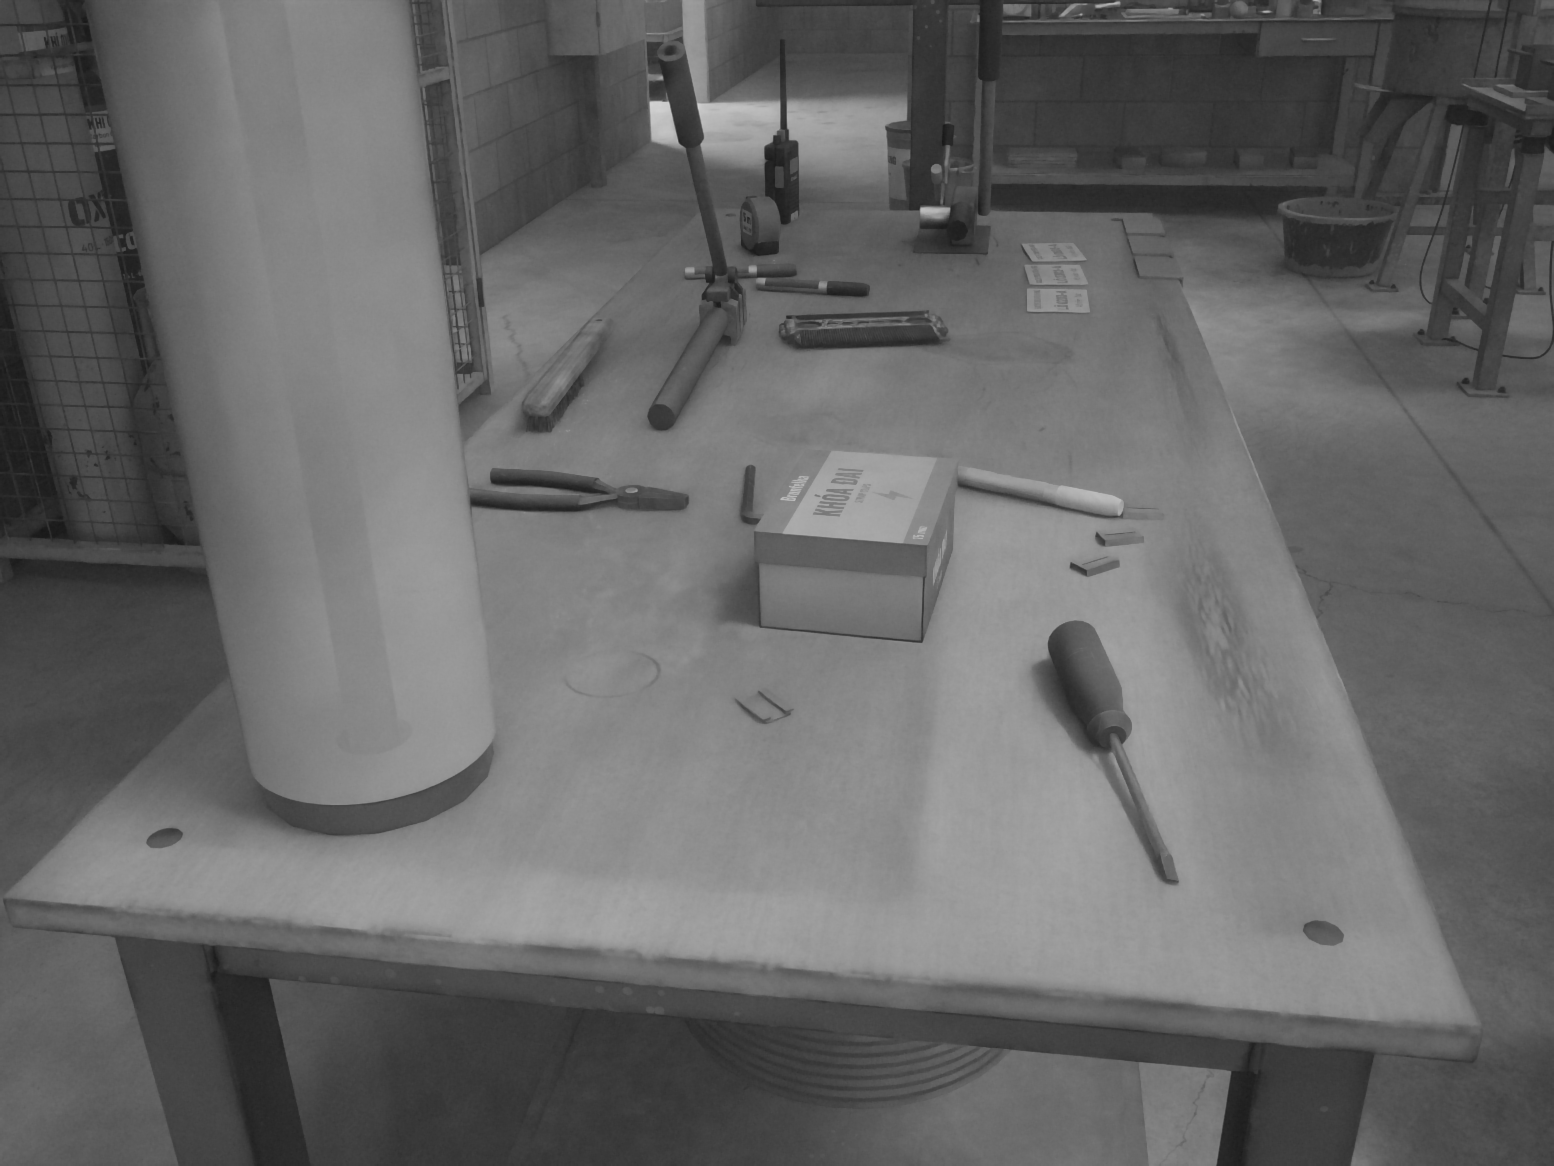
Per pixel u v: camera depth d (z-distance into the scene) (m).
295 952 0.674
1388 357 4.244
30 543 2.940
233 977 0.755
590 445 1.244
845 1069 1.391
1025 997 0.618
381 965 0.716
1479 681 2.508
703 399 1.353
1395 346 4.344
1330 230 5.028
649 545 1.048
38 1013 1.818
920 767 0.774
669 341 1.533
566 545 1.051
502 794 0.758
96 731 2.442
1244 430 3.694
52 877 0.700
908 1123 1.392
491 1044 1.754
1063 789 0.753
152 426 2.847
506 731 0.816
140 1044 1.765
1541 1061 1.696
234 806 0.753
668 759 0.786
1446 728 2.370
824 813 0.737
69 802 2.249
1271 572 0.987
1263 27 5.717
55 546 2.927
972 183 6.153
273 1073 0.804
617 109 7.602
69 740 2.418
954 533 1.058
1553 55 3.859
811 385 1.385
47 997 1.845
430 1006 1.817
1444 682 2.507
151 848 0.721
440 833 0.728
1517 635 2.659
